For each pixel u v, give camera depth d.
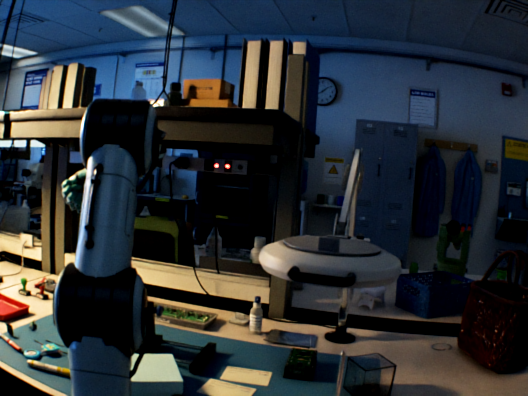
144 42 5.174
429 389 0.913
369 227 4.231
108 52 5.307
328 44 4.516
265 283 1.501
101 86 5.354
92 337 0.494
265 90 1.590
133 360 0.874
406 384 0.947
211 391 0.875
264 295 1.412
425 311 1.458
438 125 4.437
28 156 1.781
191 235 1.856
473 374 0.974
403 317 1.469
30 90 5.670
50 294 1.364
